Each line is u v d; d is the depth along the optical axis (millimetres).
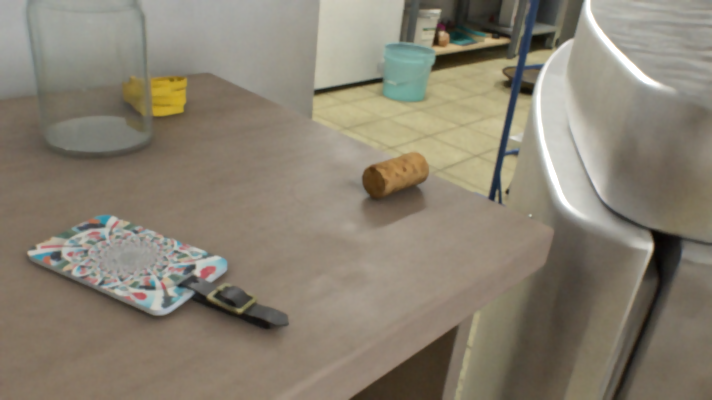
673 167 376
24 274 289
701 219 381
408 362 493
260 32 677
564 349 440
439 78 4108
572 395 448
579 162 499
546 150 517
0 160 392
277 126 500
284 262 320
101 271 289
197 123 487
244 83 689
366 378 279
